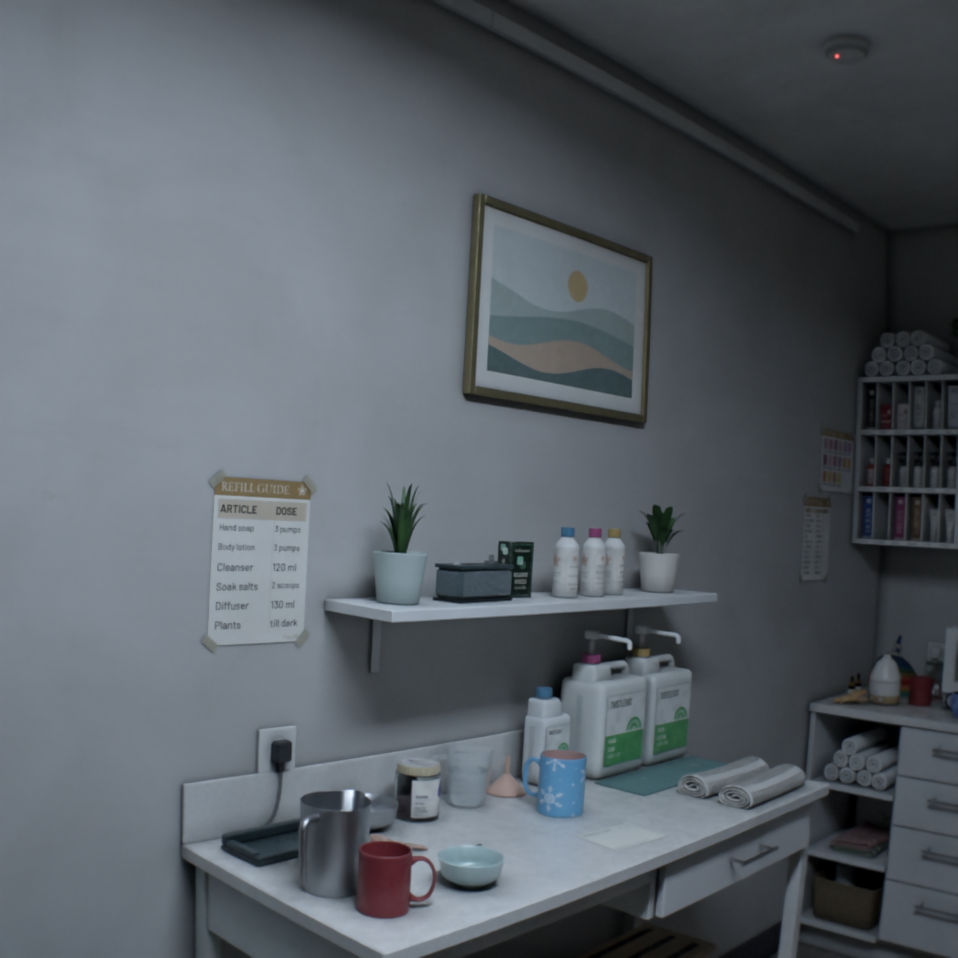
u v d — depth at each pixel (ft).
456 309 7.201
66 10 5.044
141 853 5.470
